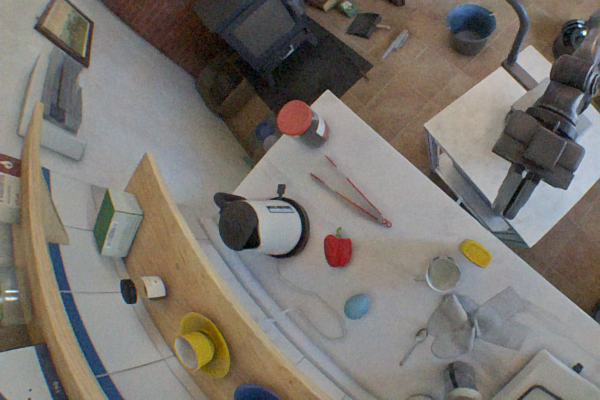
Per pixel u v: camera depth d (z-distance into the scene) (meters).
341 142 0.824
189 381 0.281
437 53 1.908
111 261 0.305
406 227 0.763
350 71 1.891
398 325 0.700
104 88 0.576
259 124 1.773
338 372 0.641
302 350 0.628
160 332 0.309
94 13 0.607
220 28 1.212
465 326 0.686
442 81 1.854
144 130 0.742
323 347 0.684
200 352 0.264
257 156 1.296
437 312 0.704
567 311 0.693
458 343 0.678
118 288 0.282
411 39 1.941
